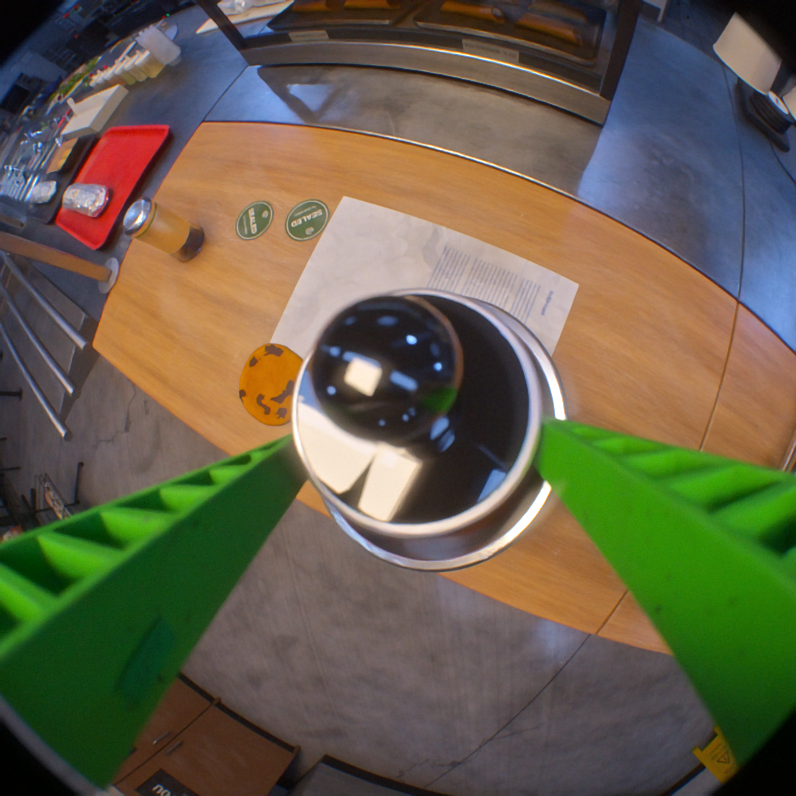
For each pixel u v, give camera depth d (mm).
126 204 527
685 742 837
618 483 53
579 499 70
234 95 487
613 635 341
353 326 55
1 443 2033
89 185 511
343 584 1283
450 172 402
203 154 488
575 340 370
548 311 376
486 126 394
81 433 1636
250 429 443
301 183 443
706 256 332
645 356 352
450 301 94
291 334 434
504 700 1131
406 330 54
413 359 53
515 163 386
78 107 577
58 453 1708
